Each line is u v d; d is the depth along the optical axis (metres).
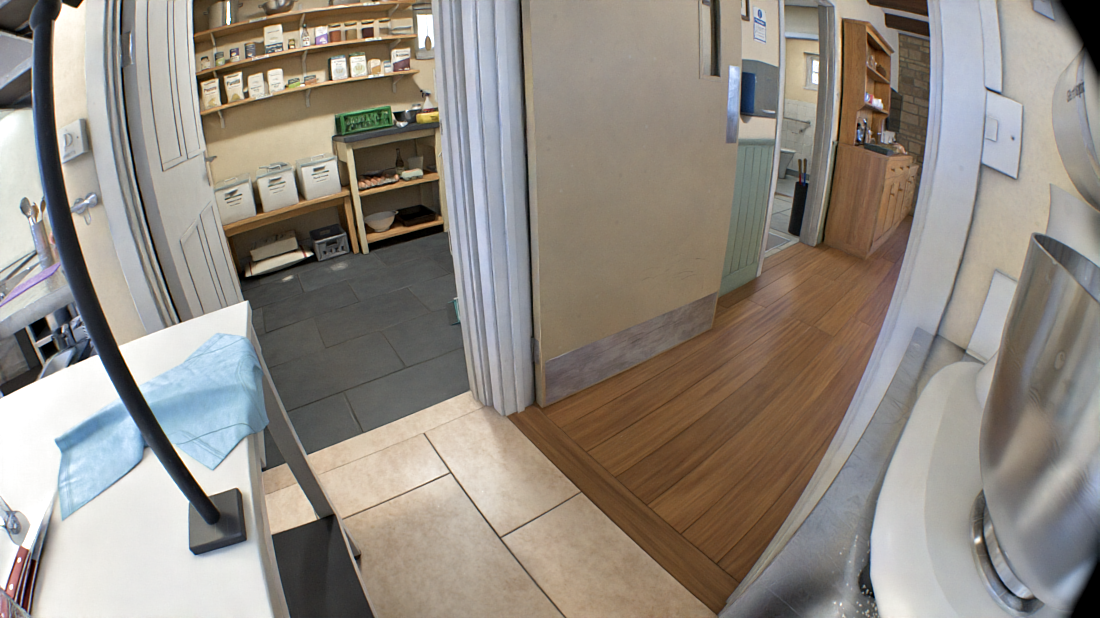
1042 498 0.059
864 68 2.221
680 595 0.931
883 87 2.826
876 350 0.476
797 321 2.071
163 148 0.906
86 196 0.617
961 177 0.273
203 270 1.230
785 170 5.437
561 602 0.951
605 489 1.276
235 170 2.717
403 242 3.316
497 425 1.552
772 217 3.737
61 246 0.153
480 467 1.379
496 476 1.343
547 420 1.566
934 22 0.244
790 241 3.156
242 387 0.468
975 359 0.303
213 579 0.249
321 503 0.913
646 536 1.111
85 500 0.275
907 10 2.119
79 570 0.200
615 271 1.509
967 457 0.169
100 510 0.274
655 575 0.996
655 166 1.400
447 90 1.115
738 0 1.261
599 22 1.056
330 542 0.868
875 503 0.200
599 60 1.115
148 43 0.694
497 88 1.055
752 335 1.980
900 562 0.135
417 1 2.934
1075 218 0.096
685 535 1.096
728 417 1.508
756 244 2.398
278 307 2.449
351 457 1.411
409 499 1.261
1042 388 0.072
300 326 2.231
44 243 1.261
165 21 0.816
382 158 3.387
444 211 3.371
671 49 1.219
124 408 0.409
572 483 1.306
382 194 3.524
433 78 3.310
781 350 1.854
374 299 2.476
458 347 2.006
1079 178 0.083
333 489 1.281
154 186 0.822
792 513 0.668
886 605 0.125
